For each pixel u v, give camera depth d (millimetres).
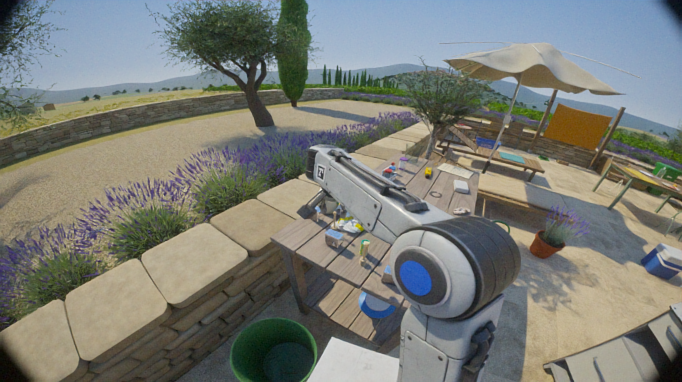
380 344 795
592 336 821
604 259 1436
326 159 243
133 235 1239
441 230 105
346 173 205
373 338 822
